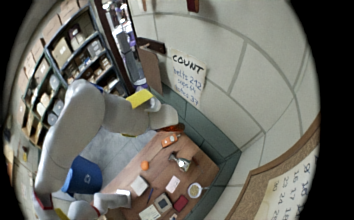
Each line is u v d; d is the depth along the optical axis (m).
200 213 0.387
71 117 0.082
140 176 0.658
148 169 0.725
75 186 0.808
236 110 0.340
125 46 1.552
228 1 0.113
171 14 0.303
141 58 0.651
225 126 0.453
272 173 0.088
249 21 0.103
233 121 0.385
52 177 0.056
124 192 0.638
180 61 0.452
